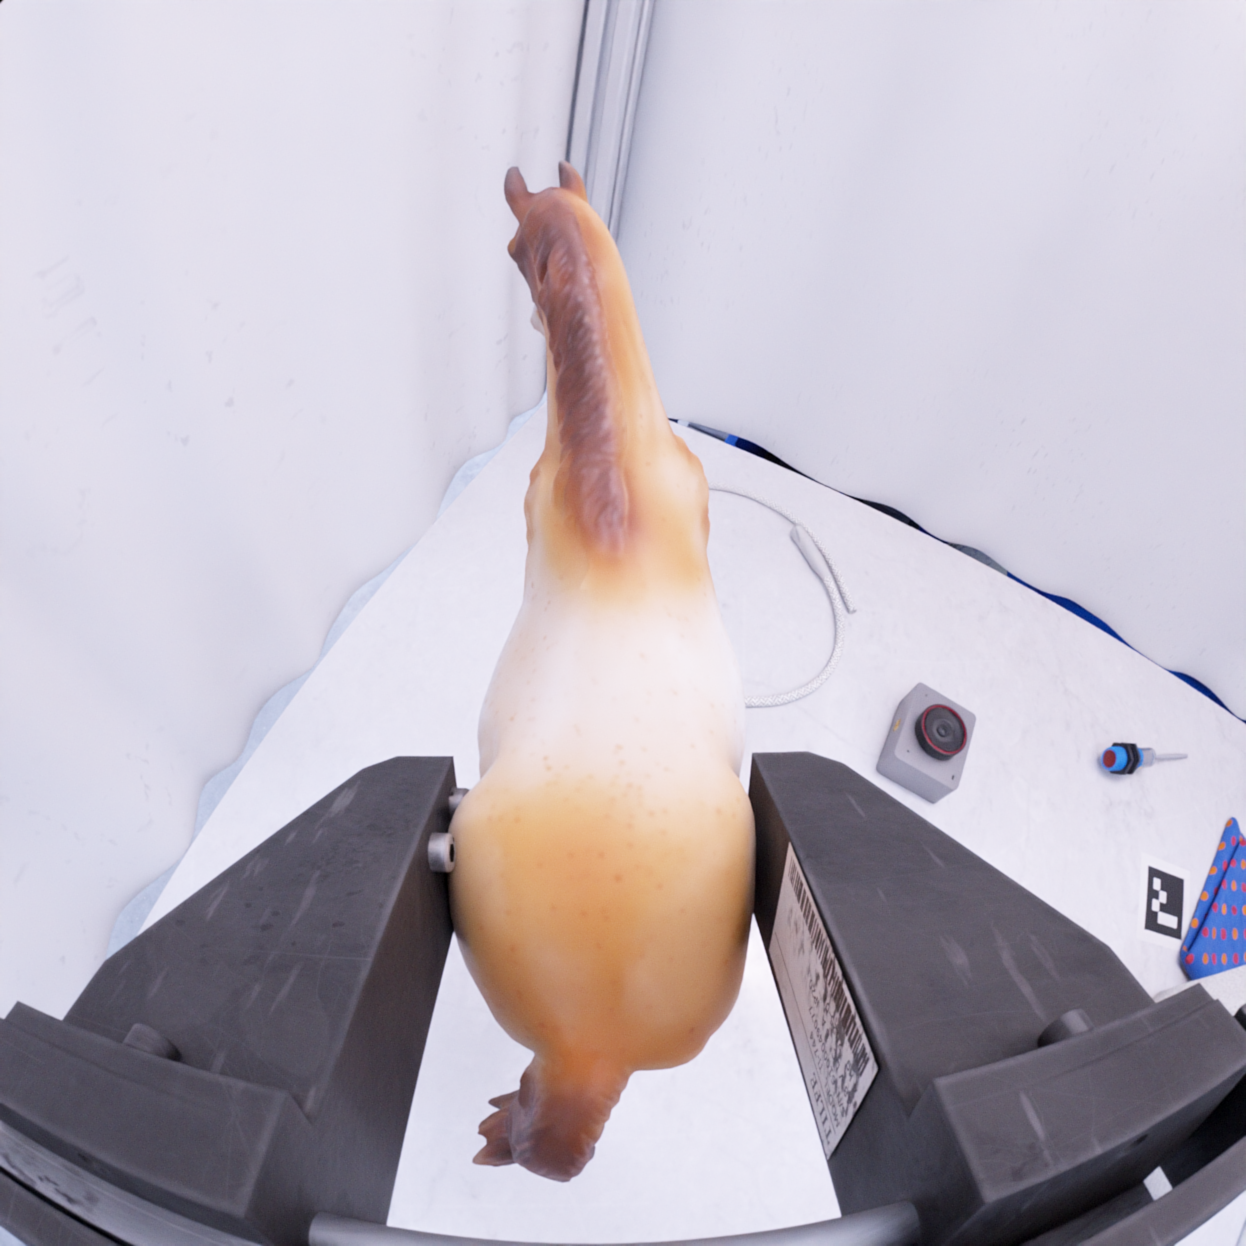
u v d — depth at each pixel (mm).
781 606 436
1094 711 424
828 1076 60
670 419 781
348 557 372
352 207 225
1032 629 460
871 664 419
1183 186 213
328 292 245
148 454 197
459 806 96
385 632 384
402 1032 66
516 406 500
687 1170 238
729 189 362
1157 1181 196
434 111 232
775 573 451
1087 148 234
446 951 92
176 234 154
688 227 392
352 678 364
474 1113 244
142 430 189
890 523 500
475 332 388
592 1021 84
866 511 503
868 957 61
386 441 343
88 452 168
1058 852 355
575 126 331
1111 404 346
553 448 117
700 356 478
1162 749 412
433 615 396
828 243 372
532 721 101
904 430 448
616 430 109
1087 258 282
